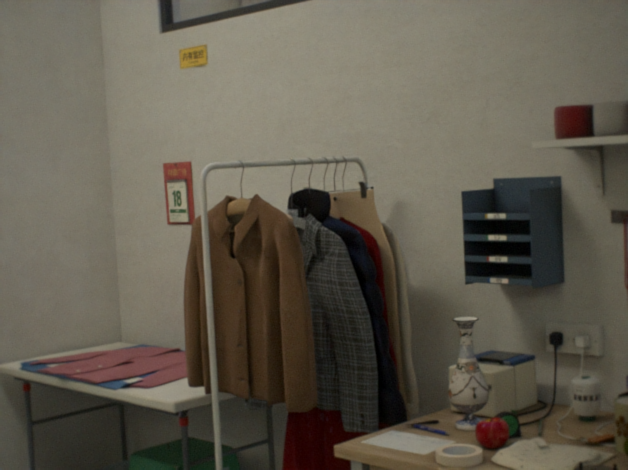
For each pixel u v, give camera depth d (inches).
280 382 113.45
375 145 134.44
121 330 181.83
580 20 111.34
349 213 125.36
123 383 142.77
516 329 120.94
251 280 115.64
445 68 125.08
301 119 144.06
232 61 153.66
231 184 156.36
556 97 114.32
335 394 119.86
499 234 120.33
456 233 126.10
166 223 169.30
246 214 114.42
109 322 180.09
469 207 118.02
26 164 168.30
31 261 169.20
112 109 177.75
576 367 115.52
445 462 95.41
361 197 123.67
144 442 179.70
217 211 118.15
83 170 175.93
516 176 119.05
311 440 131.55
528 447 96.99
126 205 177.25
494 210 121.50
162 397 133.00
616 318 111.37
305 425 132.06
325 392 120.48
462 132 124.09
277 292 112.10
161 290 171.99
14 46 166.49
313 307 120.75
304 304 108.20
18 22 166.93
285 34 144.88
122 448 176.67
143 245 174.62
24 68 167.80
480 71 121.40
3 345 165.87
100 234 178.52
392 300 121.54
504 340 122.32
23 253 168.15
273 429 154.32
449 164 125.94
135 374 147.12
